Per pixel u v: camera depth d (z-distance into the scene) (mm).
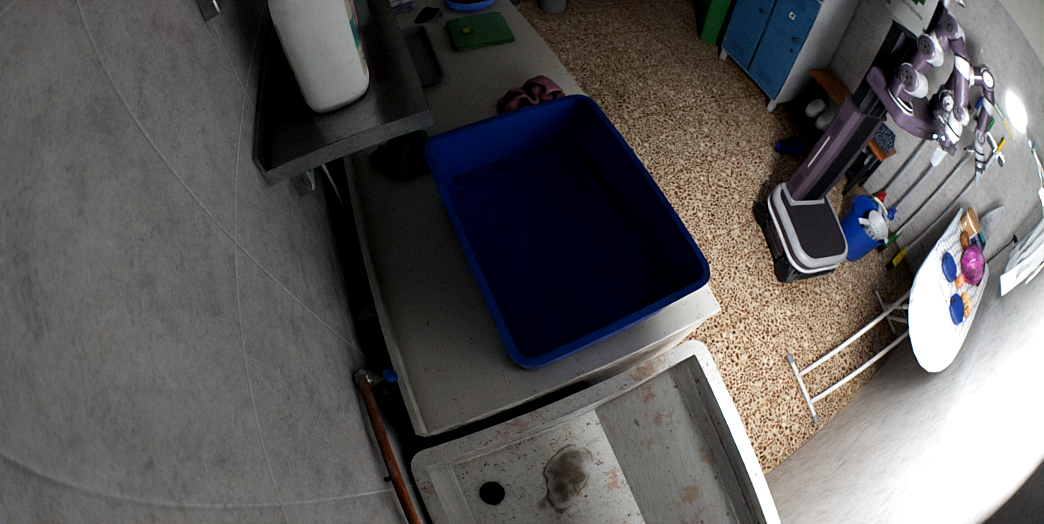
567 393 887
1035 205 521
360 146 515
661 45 2588
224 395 242
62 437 59
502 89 1035
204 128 313
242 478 215
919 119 807
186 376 201
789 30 1819
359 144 512
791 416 1518
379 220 857
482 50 1113
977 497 184
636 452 888
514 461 926
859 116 1149
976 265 748
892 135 1678
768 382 1594
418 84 535
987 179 973
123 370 134
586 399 736
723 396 734
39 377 56
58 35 56
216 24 346
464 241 645
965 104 515
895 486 546
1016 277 444
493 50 1113
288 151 485
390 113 510
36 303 66
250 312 341
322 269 658
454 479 897
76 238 111
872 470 733
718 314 1737
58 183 92
